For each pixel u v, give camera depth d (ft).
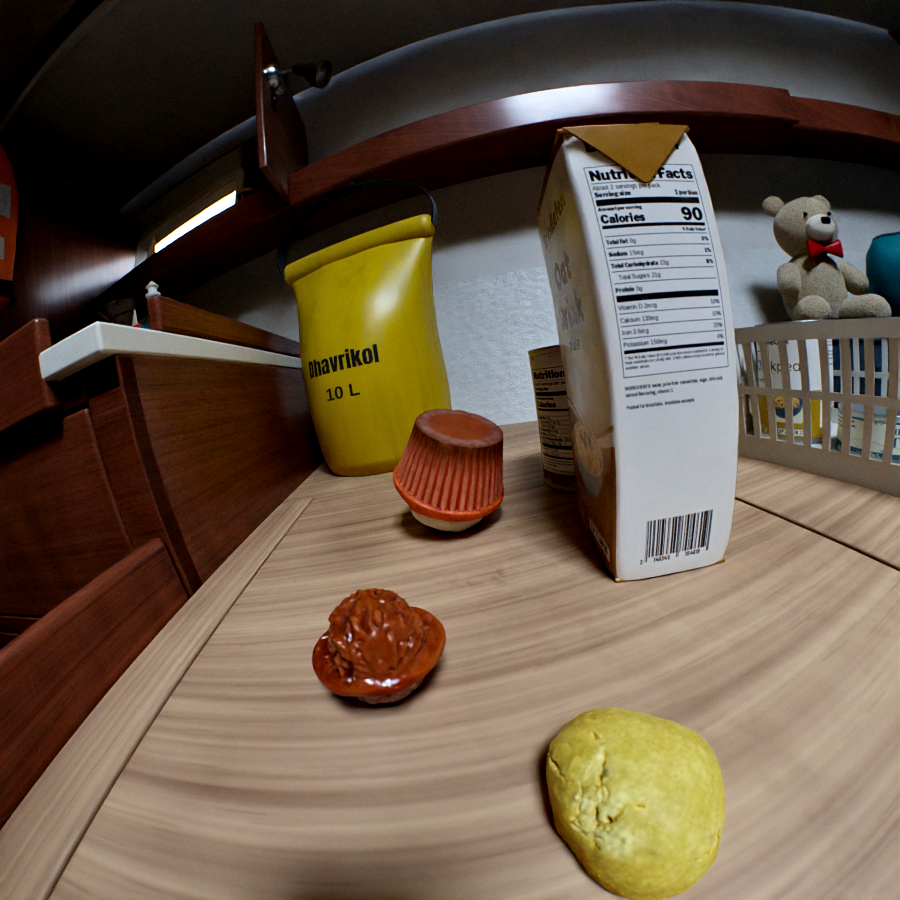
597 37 1.607
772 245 1.468
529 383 1.940
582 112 1.244
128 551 0.558
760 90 0.872
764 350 0.611
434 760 0.245
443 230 2.084
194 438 0.722
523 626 0.408
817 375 0.624
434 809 0.197
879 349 0.686
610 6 1.528
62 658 0.262
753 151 1.319
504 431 1.738
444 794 0.210
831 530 0.365
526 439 1.468
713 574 0.393
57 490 0.511
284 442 1.320
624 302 0.349
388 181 1.255
